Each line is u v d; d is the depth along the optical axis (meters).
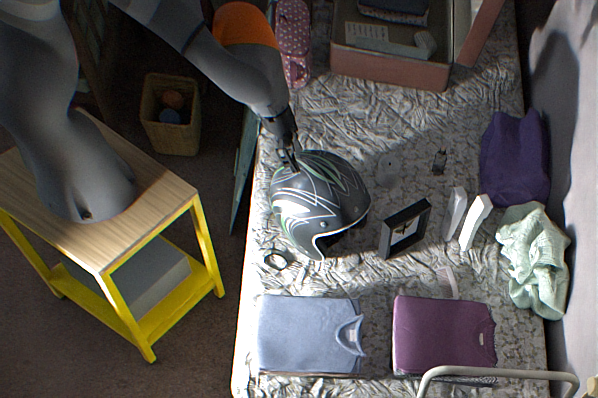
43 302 2.138
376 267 1.800
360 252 1.809
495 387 1.730
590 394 1.452
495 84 2.174
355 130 1.975
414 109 2.055
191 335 2.198
